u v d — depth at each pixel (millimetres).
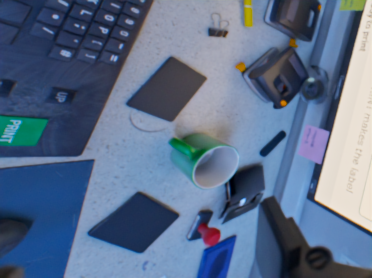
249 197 515
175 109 384
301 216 576
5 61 238
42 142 267
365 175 410
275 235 84
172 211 408
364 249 482
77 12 271
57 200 290
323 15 696
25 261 277
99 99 301
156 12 346
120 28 305
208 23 412
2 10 229
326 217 542
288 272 77
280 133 604
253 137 540
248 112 517
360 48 477
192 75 398
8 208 260
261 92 524
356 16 502
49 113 268
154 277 406
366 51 468
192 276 467
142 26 335
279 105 515
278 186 634
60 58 266
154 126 368
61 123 277
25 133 254
